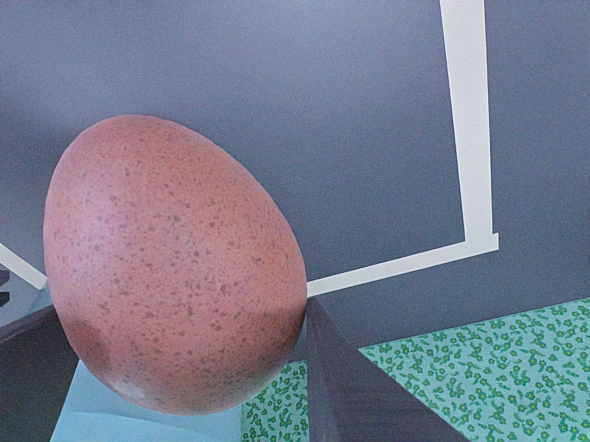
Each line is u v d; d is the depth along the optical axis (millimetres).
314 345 79
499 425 525
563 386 527
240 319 76
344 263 515
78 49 313
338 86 342
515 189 433
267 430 642
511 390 548
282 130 372
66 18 296
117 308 69
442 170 411
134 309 69
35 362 83
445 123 371
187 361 74
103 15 295
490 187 429
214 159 80
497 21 307
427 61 329
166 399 79
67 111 351
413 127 374
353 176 414
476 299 585
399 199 438
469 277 545
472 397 561
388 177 416
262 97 348
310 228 467
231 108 354
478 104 358
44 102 344
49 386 87
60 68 323
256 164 399
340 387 60
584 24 309
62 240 70
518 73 338
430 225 469
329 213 451
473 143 388
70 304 73
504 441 511
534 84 345
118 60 320
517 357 574
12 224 448
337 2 295
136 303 69
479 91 349
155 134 75
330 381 62
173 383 75
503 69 335
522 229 479
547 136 384
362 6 297
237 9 296
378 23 306
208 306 72
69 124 360
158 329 70
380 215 455
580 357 542
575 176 422
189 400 80
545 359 558
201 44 314
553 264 531
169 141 75
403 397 57
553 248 507
